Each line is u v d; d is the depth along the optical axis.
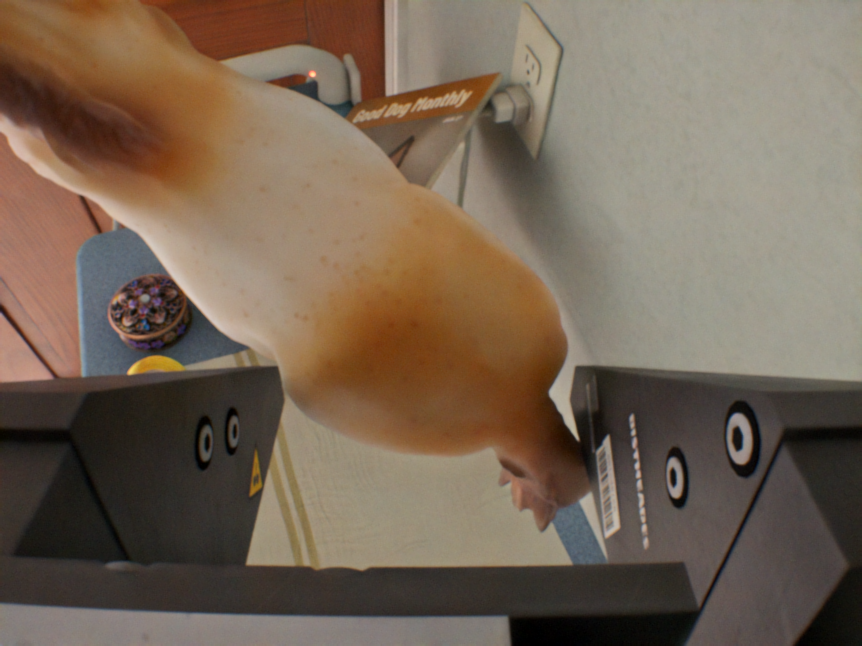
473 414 0.128
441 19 0.745
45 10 0.107
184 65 0.119
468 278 0.120
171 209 0.119
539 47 0.531
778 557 0.063
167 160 0.114
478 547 0.515
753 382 0.081
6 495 0.058
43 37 0.103
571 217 0.568
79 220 1.004
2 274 1.021
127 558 0.074
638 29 0.410
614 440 0.121
